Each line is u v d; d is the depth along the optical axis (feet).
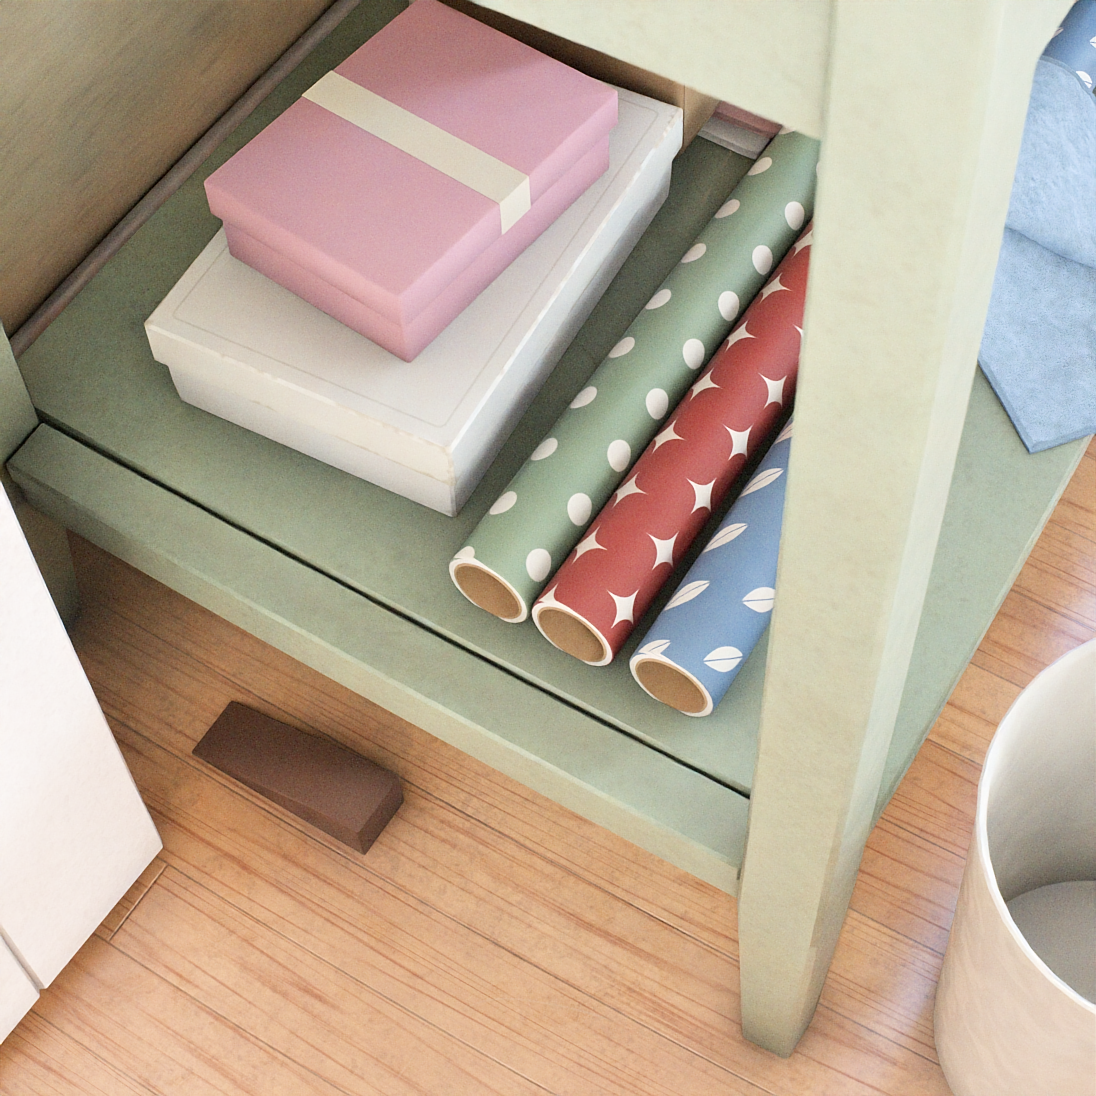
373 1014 3.411
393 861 3.583
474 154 3.182
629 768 2.987
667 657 2.939
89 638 3.875
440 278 3.085
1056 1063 2.761
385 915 3.522
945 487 2.094
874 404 1.868
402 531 3.247
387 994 3.433
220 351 3.197
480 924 3.506
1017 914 3.458
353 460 3.265
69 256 3.797
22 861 3.131
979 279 1.782
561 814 3.628
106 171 3.784
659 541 3.075
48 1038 3.391
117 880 3.457
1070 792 3.208
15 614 2.807
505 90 3.265
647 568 3.055
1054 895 3.475
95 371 3.461
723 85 1.714
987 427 3.326
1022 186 3.443
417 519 3.259
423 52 3.326
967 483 3.262
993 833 3.114
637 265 3.556
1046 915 3.453
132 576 3.956
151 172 3.921
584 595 3.004
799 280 3.344
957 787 3.626
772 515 3.075
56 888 3.271
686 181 3.670
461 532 3.242
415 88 3.276
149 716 3.771
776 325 3.290
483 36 3.344
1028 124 3.517
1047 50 3.662
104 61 3.623
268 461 3.336
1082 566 3.891
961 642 3.089
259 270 3.282
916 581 2.190
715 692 2.954
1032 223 3.411
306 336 3.208
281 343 3.202
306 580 3.198
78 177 3.712
